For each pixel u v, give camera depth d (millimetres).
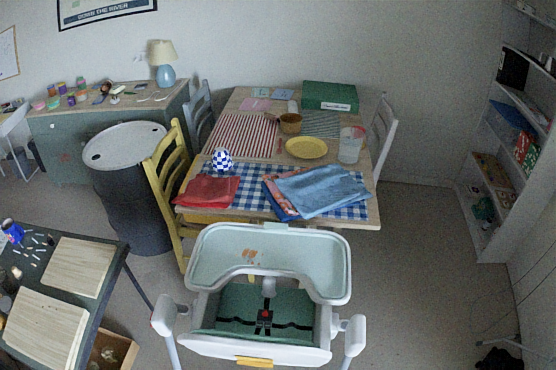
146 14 1748
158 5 1700
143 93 1944
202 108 1946
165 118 1859
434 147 2274
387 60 1855
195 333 663
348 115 1838
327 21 1724
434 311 1691
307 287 1005
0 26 1595
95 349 1465
